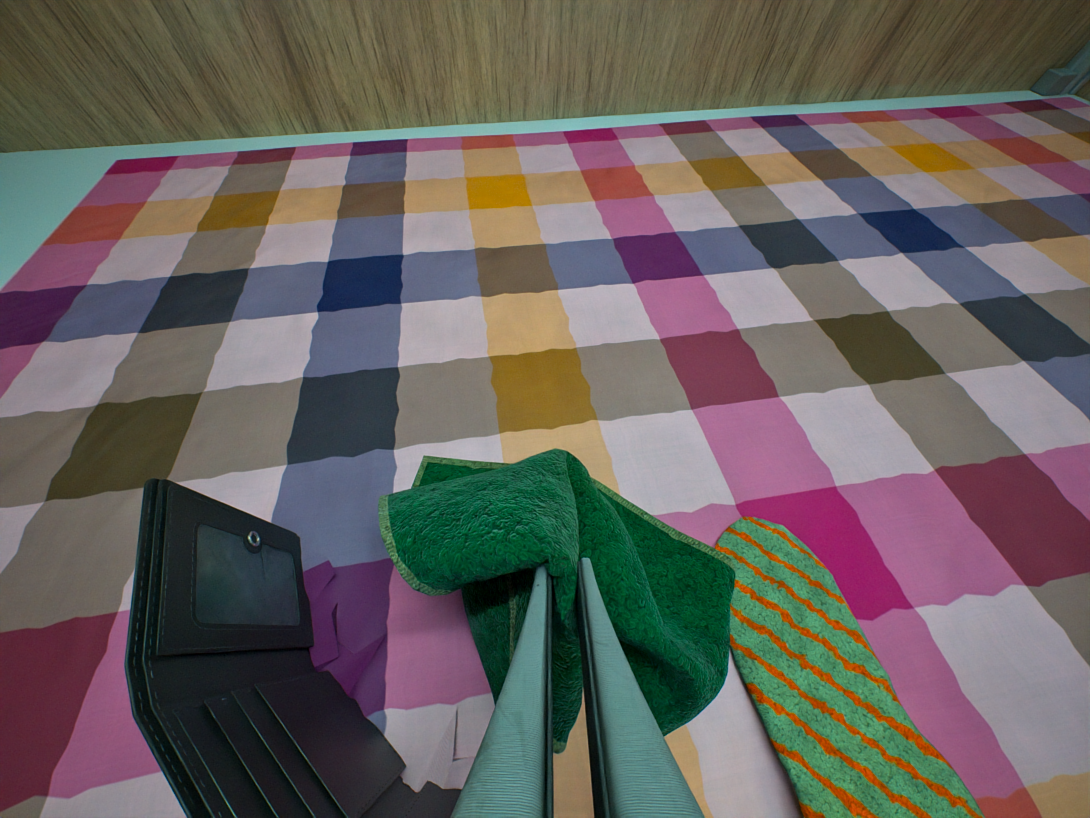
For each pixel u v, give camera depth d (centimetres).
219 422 25.4
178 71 42.5
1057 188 43.1
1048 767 16.4
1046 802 15.8
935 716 17.3
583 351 29.1
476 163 45.2
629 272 34.4
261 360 28.4
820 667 17.6
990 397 27.1
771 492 23.1
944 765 15.7
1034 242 37.4
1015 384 27.7
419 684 17.8
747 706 17.4
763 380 27.7
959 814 14.9
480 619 16.5
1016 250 36.6
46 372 27.6
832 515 22.3
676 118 52.9
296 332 30.0
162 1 38.0
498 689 16.0
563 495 14.5
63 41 39.2
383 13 41.3
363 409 26.1
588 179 43.4
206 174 43.3
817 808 14.6
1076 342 30.1
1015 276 34.5
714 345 29.6
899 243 37.1
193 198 40.5
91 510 22.1
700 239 37.2
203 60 42.1
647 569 20.0
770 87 53.5
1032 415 26.3
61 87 42.0
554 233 37.6
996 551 21.3
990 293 33.2
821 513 22.4
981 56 54.6
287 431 25.1
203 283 33.1
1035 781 16.1
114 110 44.4
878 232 38.1
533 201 40.7
